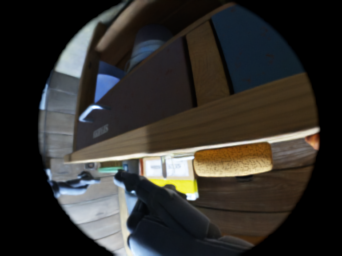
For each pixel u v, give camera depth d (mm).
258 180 535
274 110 72
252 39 110
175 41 175
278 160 495
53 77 904
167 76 176
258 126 77
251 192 545
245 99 84
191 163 596
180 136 114
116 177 123
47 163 781
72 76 1078
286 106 68
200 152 178
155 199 98
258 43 106
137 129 156
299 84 64
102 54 641
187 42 167
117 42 584
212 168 164
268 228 467
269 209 486
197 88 149
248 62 111
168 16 496
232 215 579
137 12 448
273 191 490
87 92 543
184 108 152
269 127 73
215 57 139
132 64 453
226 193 614
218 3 431
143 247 76
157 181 720
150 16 478
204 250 66
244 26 115
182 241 73
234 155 156
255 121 78
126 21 481
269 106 74
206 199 674
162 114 174
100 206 1039
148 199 100
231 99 90
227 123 90
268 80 100
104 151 210
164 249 70
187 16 496
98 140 308
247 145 154
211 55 142
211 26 148
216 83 135
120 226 1128
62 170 870
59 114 931
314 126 58
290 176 458
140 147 148
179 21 518
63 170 877
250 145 152
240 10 117
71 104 1027
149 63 207
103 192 1097
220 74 133
